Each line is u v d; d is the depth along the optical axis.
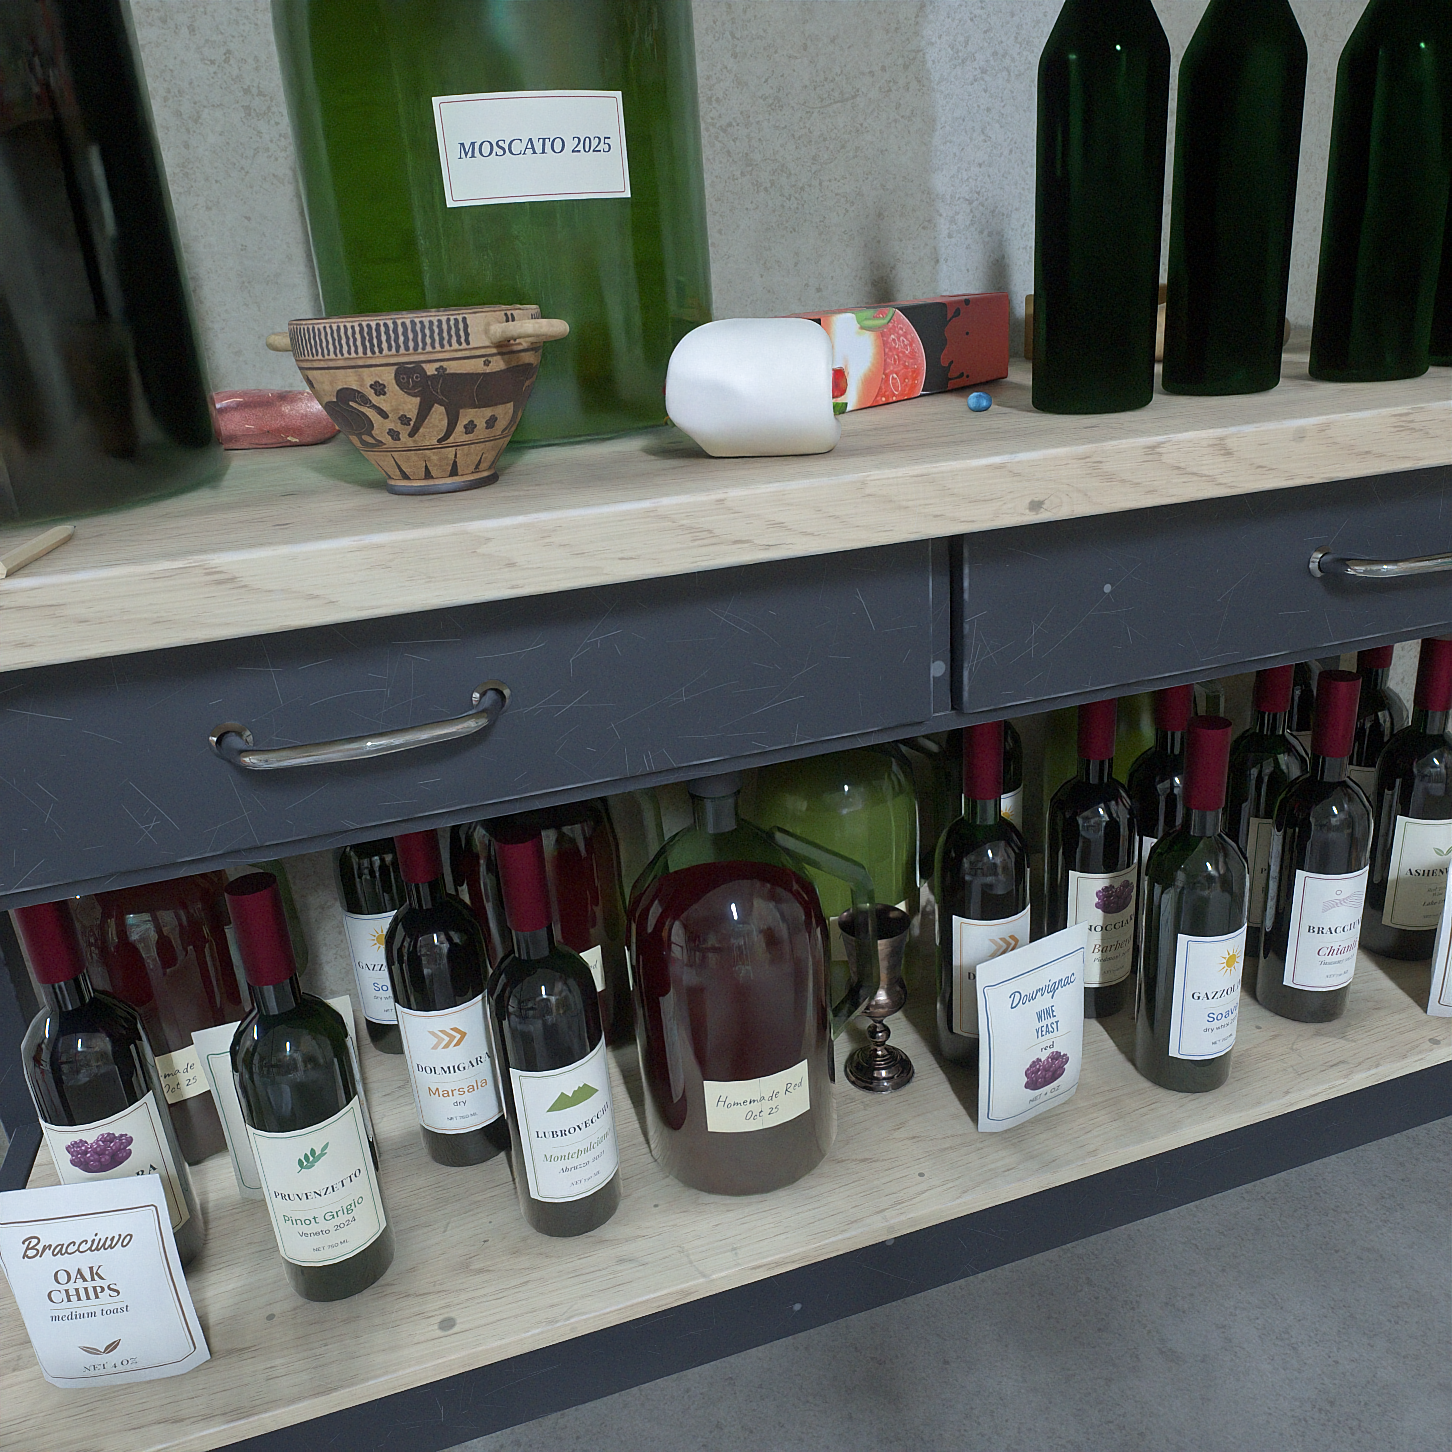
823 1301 0.844
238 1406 0.723
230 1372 0.747
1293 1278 1.055
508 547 0.535
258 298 0.958
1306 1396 0.946
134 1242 0.709
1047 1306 1.047
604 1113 0.821
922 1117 0.928
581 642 0.619
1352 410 0.664
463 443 0.591
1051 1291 1.062
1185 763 0.868
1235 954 0.889
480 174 0.680
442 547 0.526
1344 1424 0.921
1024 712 0.737
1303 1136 0.953
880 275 1.112
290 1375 0.742
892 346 0.840
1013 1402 0.961
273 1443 0.736
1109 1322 1.026
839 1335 1.034
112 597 0.491
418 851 0.836
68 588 0.484
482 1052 0.884
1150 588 0.720
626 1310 0.779
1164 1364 0.983
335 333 0.550
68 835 0.569
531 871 0.756
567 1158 0.808
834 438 0.628
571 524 0.541
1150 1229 1.121
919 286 1.127
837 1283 0.843
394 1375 0.738
